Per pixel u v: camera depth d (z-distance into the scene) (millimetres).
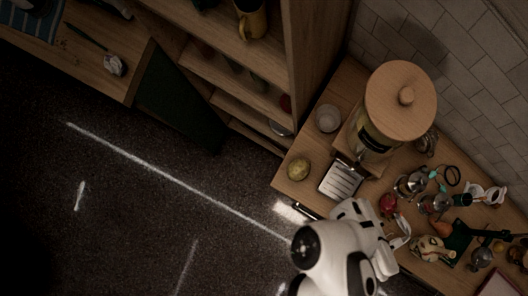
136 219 1546
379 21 544
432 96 467
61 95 1188
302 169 784
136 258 1638
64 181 1363
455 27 458
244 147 1515
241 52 539
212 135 1313
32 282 1454
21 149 1239
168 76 767
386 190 917
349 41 663
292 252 356
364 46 655
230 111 1097
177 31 666
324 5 399
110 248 1577
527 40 404
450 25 460
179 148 1442
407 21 505
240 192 1615
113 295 1698
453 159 910
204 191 1569
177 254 1685
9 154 1232
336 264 347
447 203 800
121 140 1353
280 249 1807
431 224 978
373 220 520
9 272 1257
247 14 448
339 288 358
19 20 514
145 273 1688
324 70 687
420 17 478
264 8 456
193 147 1456
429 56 572
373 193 914
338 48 674
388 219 948
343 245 355
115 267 1630
